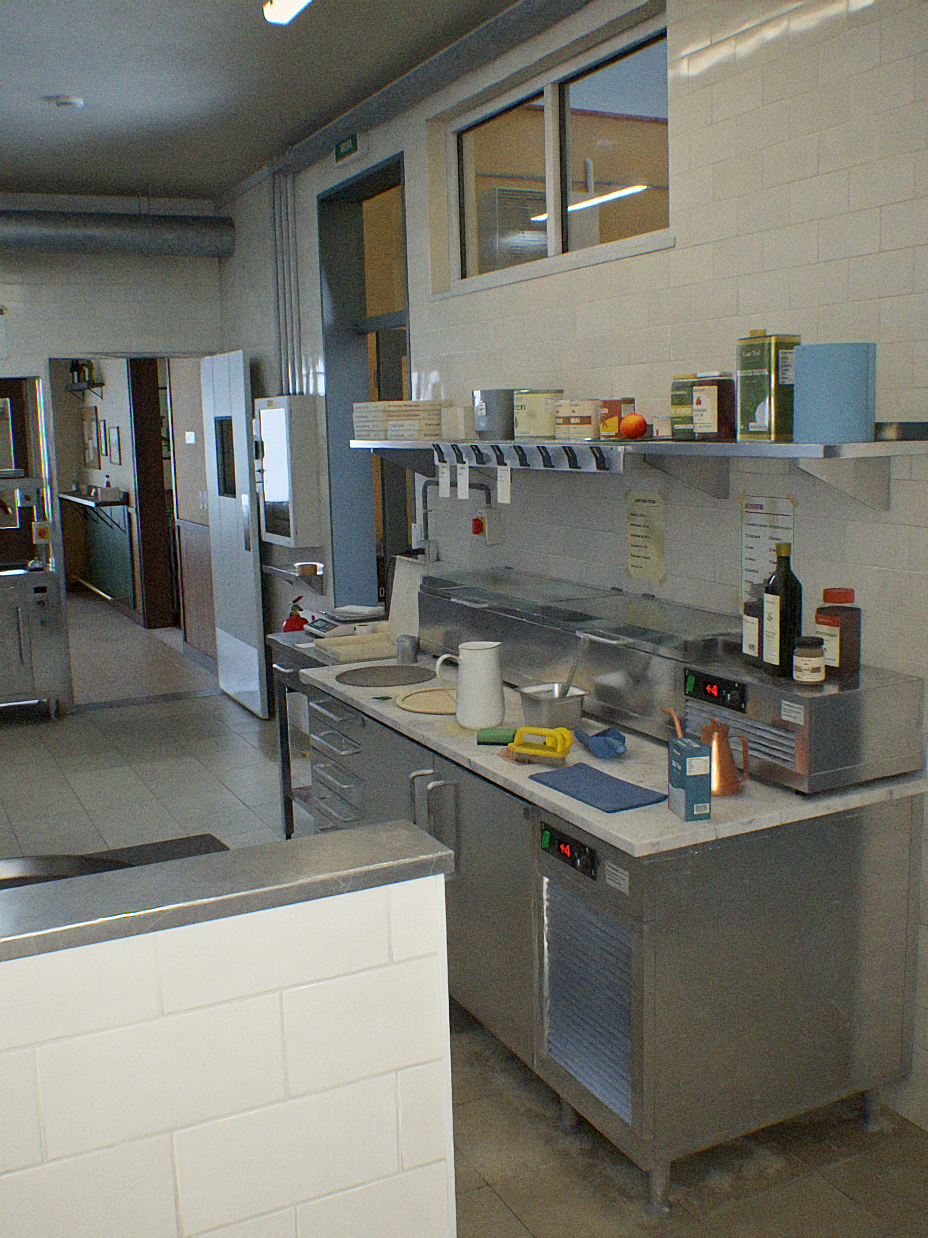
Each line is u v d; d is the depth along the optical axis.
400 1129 1.091
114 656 9.221
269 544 7.049
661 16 3.482
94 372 11.579
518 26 3.847
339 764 3.943
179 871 1.037
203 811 5.445
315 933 1.029
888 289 2.717
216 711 7.352
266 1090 1.027
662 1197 2.575
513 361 4.288
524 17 3.759
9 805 5.596
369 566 6.185
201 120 5.433
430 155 4.766
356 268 5.960
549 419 3.756
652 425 3.557
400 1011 1.075
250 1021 1.013
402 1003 1.075
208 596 8.426
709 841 2.460
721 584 3.362
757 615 2.828
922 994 2.818
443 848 1.076
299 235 6.128
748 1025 2.572
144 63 4.529
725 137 3.161
